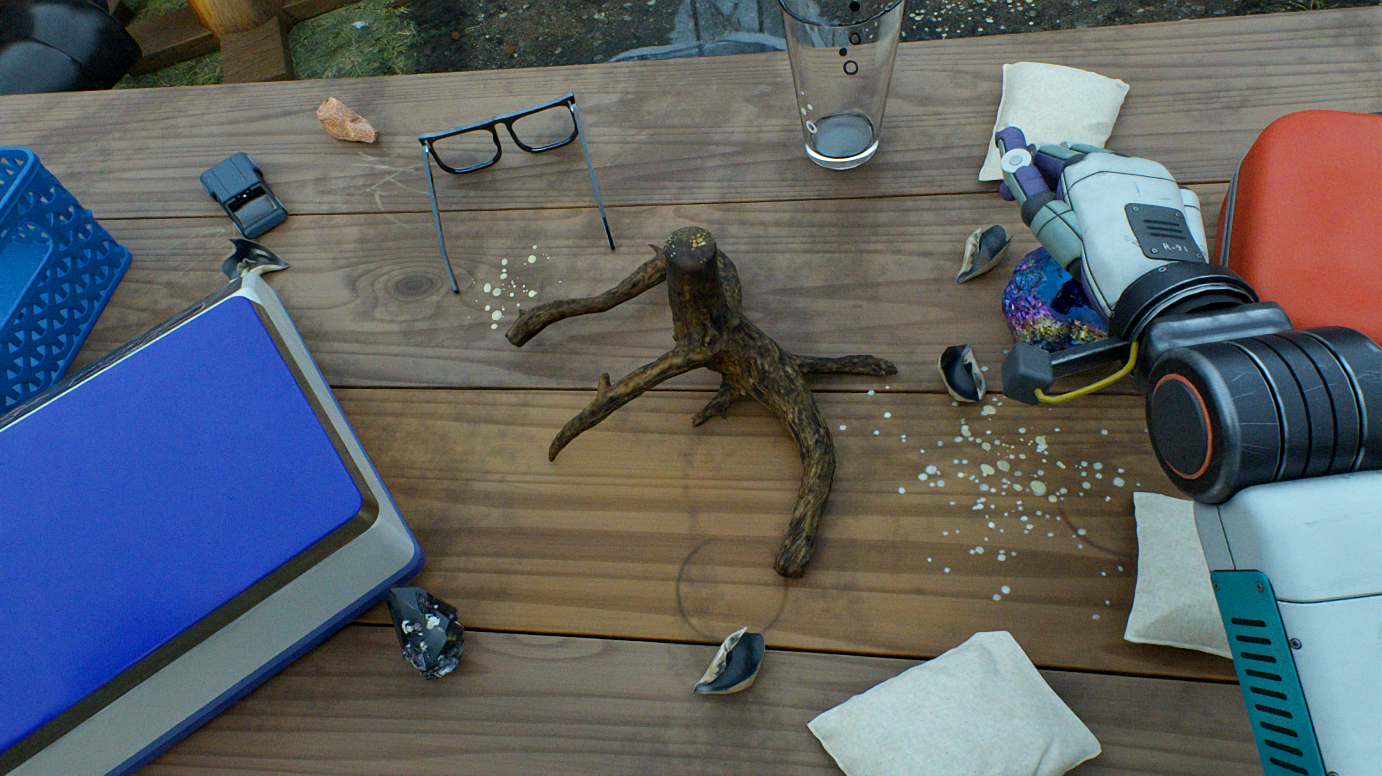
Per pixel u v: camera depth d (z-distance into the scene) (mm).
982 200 648
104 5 1510
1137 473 525
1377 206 497
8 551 496
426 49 2103
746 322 557
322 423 510
